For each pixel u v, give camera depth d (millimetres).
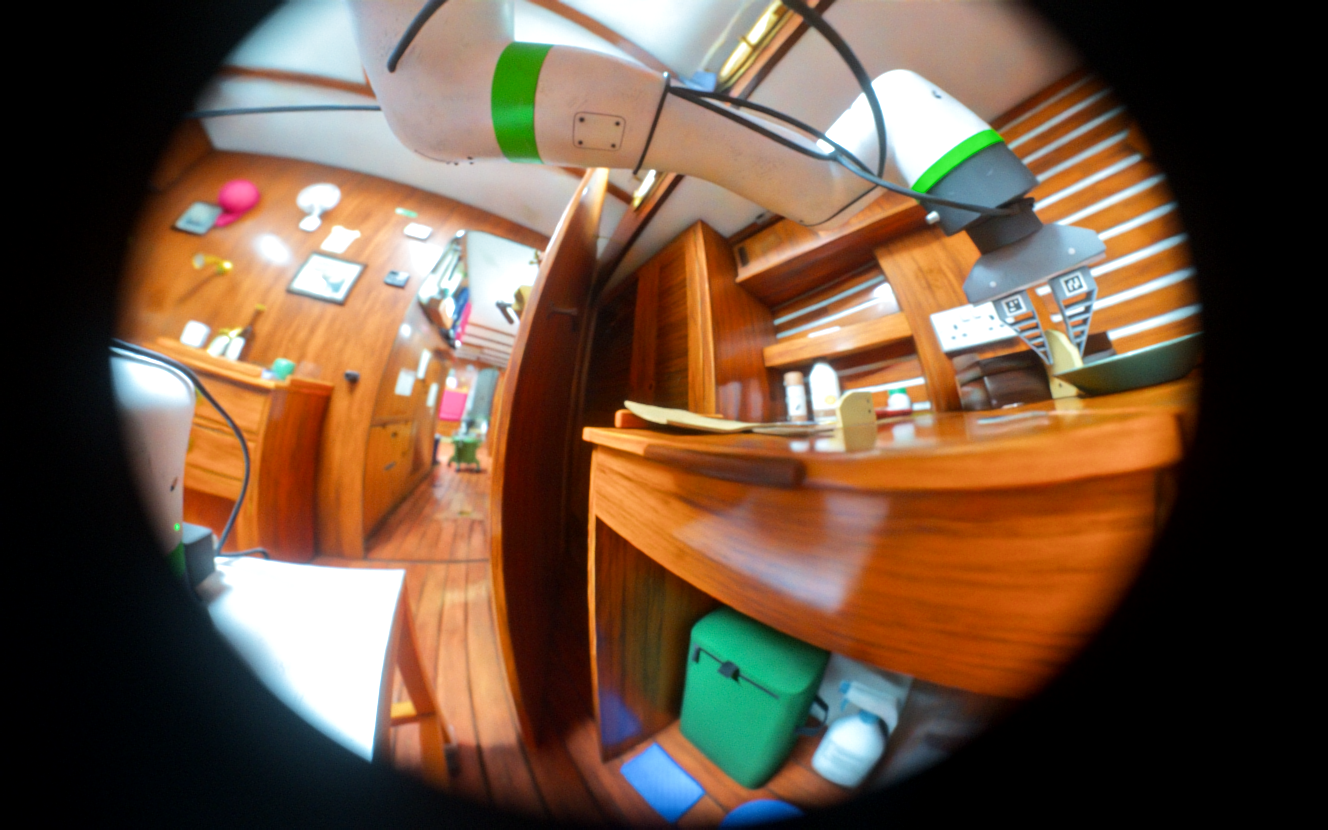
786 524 81
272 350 296
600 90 99
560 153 145
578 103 104
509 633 139
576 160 159
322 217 428
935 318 296
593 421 898
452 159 131
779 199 201
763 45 197
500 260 1423
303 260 388
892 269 392
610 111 114
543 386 433
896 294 384
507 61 68
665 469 155
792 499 84
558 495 730
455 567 494
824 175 167
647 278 830
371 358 568
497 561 183
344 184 478
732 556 93
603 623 163
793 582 65
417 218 743
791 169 164
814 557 65
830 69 191
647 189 647
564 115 110
